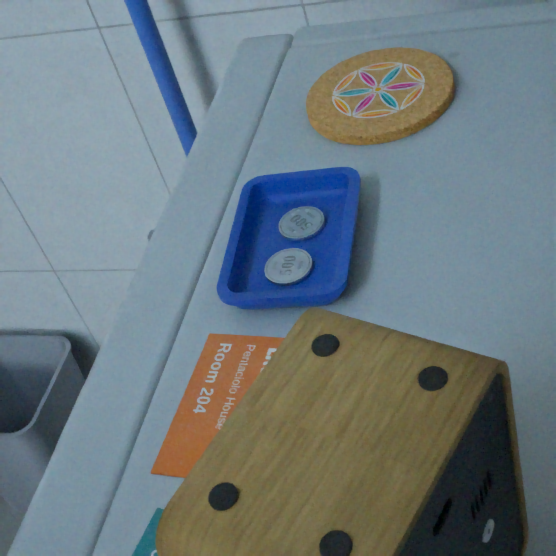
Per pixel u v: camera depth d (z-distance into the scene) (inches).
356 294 18.96
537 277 18.05
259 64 26.34
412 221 20.06
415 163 21.40
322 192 21.20
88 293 57.56
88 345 61.71
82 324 60.12
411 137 22.11
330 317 12.15
